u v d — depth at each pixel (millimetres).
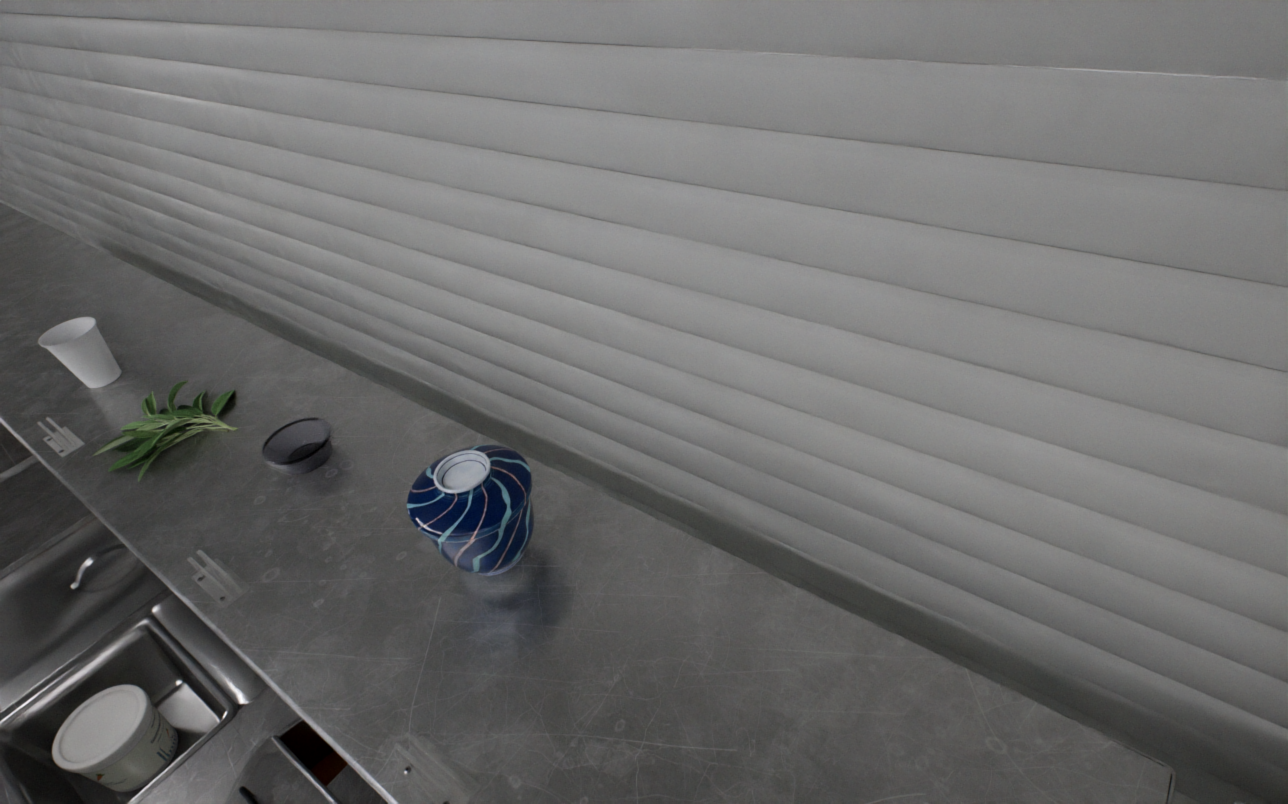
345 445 836
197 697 1255
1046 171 440
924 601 750
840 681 542
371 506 752
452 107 738
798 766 499
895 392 611
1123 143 406
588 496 723
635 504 1008
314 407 902
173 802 969
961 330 536
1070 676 689
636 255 702
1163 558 548
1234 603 535
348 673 601
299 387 941
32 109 1613
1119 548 566
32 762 1115
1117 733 696
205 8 913
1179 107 381
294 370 975
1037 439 556
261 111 991
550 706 556
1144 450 506
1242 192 388
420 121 783
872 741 505
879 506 705
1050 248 467
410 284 1022
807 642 570
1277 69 351
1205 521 509
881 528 723
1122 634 616
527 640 603
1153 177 410
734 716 532
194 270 1594
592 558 662
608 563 655
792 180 548
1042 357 510
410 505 612
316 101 885
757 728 523
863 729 512
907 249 524
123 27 1088
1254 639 542
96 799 1135
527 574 657
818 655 560
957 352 551
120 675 1207
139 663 1227
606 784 506
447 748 540
